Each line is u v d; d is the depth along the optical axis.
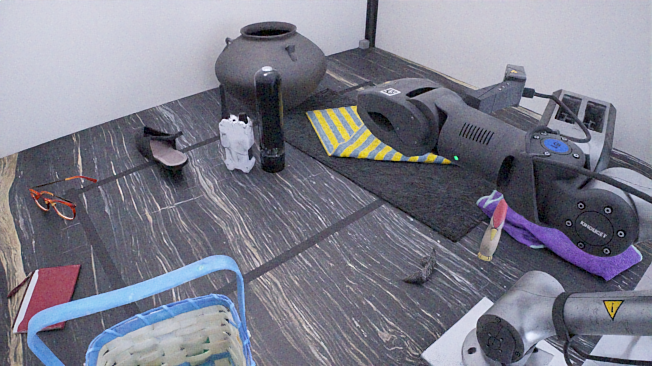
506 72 0.536
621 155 1.042
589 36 1.013
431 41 1.396
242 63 1.022
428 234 0.797
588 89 1.068
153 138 0.873
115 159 0.967
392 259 0.745
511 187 0.429
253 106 1.105
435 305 0.669
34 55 0.911
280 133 0.888
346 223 0.815
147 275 0.699
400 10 1.441
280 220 0.817
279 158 0.921
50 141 1.026
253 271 0.715
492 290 0.694
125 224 0.795
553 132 0.427
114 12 0.984
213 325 0.546
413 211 0.841
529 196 0.403
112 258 0.726
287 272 0.716
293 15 1.331
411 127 0.487
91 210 0.824
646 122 0.986
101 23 0.977
